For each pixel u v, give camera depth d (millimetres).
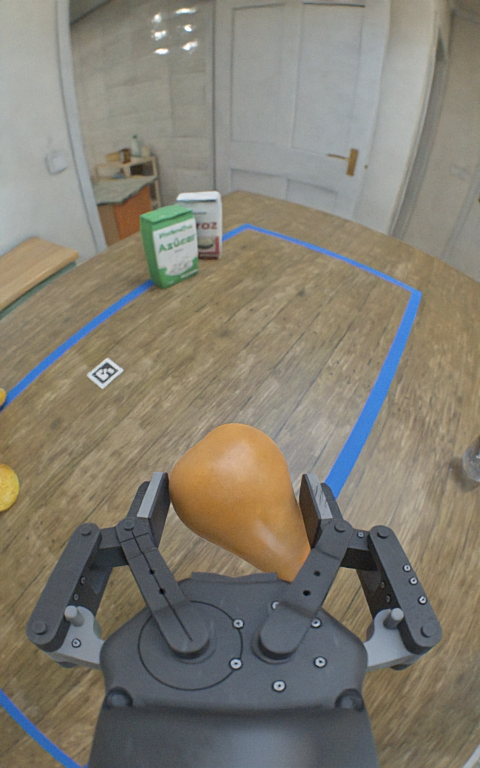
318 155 1117
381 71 603
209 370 480
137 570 86
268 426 423
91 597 89
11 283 682
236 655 64
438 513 343
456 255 1942
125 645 64
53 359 492
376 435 416
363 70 640
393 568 89
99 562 106
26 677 195
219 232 623
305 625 66
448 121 1145
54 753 125
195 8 606
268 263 680
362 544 108
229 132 1244
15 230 819
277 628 66
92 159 2053
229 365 486
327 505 127
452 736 133
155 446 401
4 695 165
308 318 561
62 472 370
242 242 746
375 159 1051
